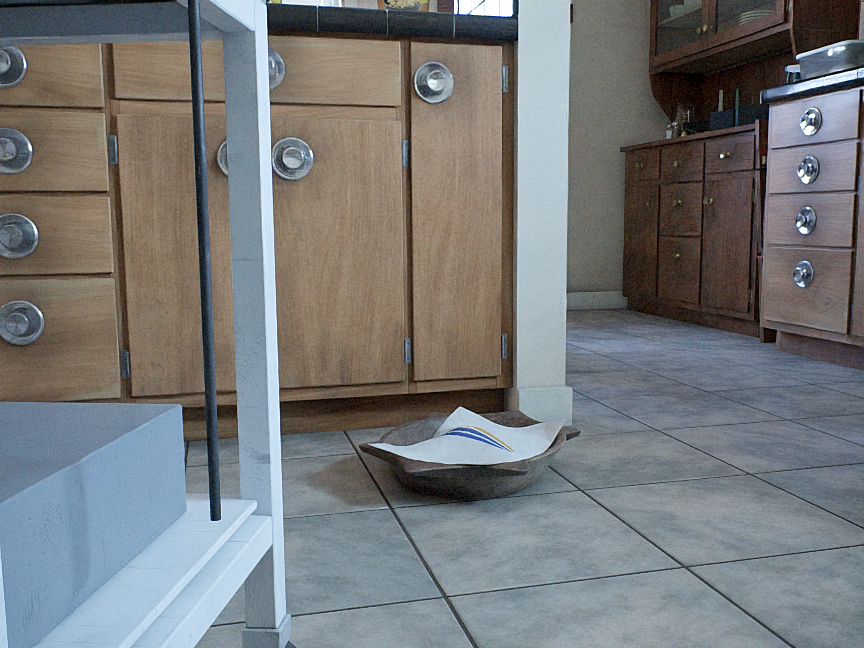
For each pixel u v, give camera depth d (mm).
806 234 2738
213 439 564
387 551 1227
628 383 2454
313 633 985
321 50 1746
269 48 1714
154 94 1674
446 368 1901
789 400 2211
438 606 1051
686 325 3754
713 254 3562
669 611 1033
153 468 688
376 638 972
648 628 991
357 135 1786
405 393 1894
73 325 1689
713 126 3617
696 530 1299
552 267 1917
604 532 1294
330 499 1456
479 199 1872
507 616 1024
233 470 1629
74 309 1686
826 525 1316
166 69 1674
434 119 1824
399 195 1825
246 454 789
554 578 1130
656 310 4126
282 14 1701
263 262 763
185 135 1699
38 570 524
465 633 987
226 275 1753
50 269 1666
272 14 1696
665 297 3960
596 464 1651
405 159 1827
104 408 731
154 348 1734
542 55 1849
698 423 1972
